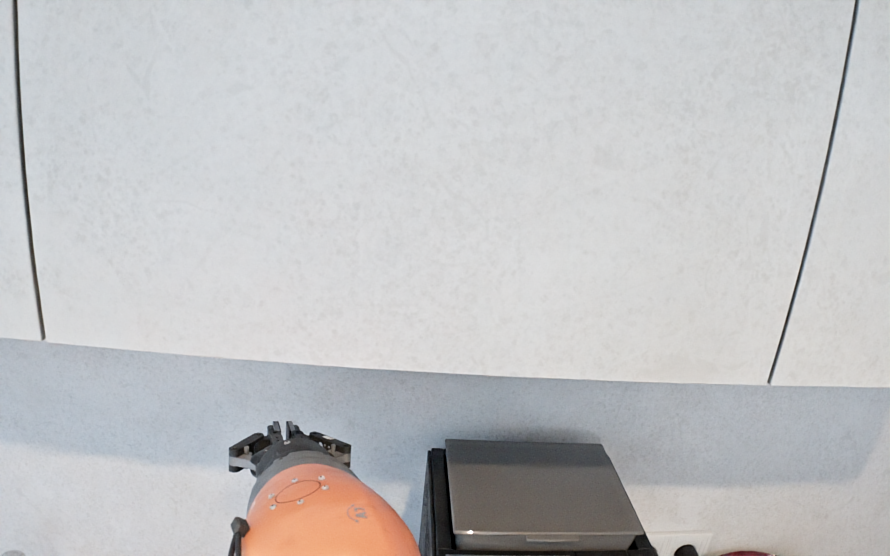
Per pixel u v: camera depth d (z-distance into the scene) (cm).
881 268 46.1
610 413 85.4
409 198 42.6
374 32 38.8
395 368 46.9
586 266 44.8
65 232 42.1
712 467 89.8
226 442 84.3
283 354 46.1
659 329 46.8
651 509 91.9
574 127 41.4
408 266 44.2
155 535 89.8
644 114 41.3
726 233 44.4
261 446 63.6
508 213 43.3
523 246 44.1
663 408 85.6
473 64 39.8
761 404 86.4
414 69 39.7
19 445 83.5
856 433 89.6
